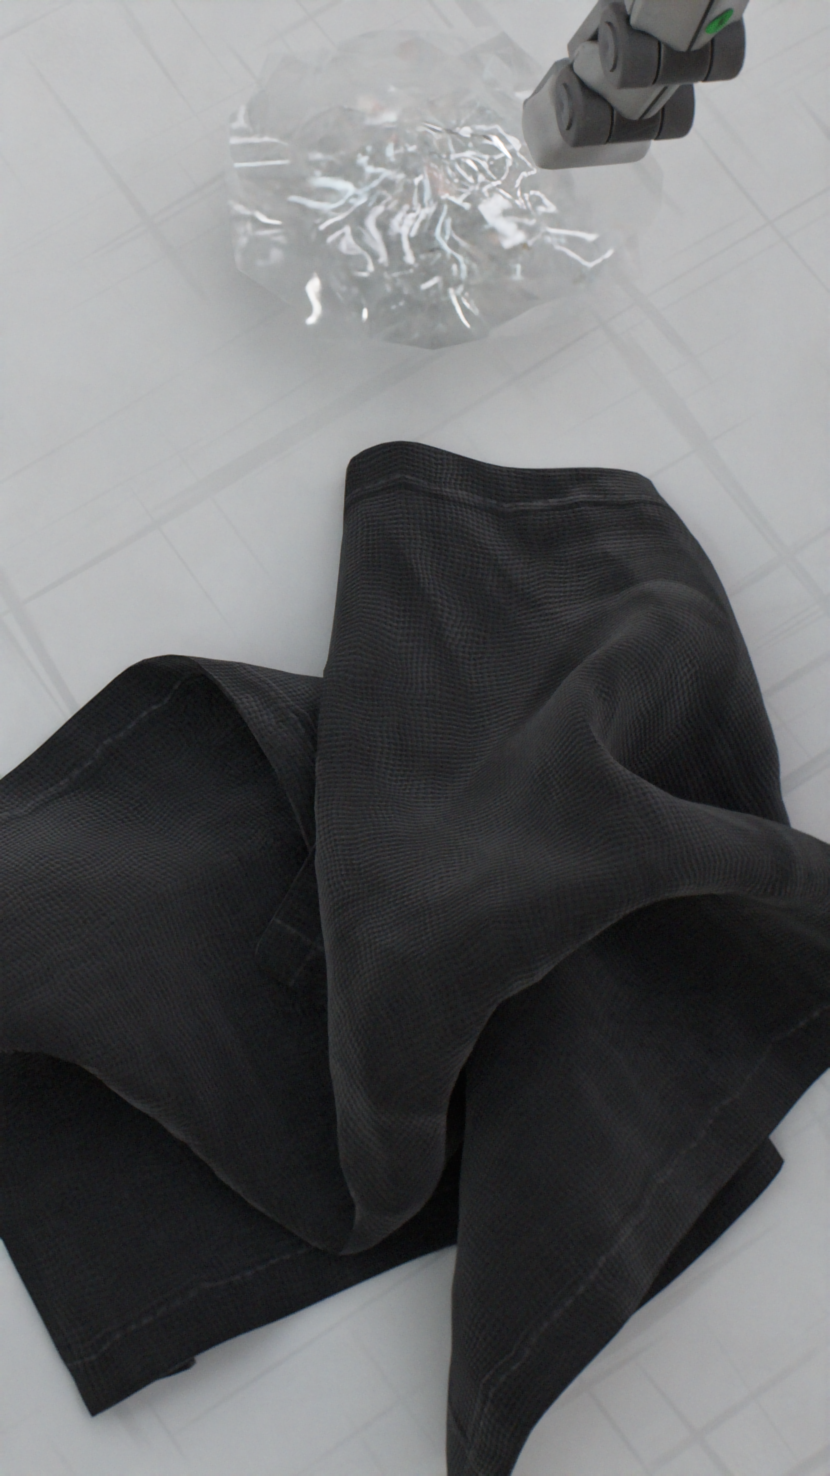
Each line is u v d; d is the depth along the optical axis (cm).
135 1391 63.5
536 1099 63.1
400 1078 62.6
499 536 70.4
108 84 75.0
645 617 67.0
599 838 62.7
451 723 67.5
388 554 69.3
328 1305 64.7
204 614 70.2
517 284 73.2
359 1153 63.5
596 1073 63.7
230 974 65.9
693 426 72.0
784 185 74.2
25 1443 63.7
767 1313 64.8
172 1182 65.0
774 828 64.4
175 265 73.3
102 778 68.5
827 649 70.1
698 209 74.0
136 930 65.2
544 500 70.9
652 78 56.5
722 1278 65.0
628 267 73.4
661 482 71.5
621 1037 64.7
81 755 68.8
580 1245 62.3
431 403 72.1
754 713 67.9
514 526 70.5
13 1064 65.3
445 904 63.1
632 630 66.6
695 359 72.6
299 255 73.4
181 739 68.9
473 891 63.1
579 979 64.6
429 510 70.1
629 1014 65.2
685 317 73.0
